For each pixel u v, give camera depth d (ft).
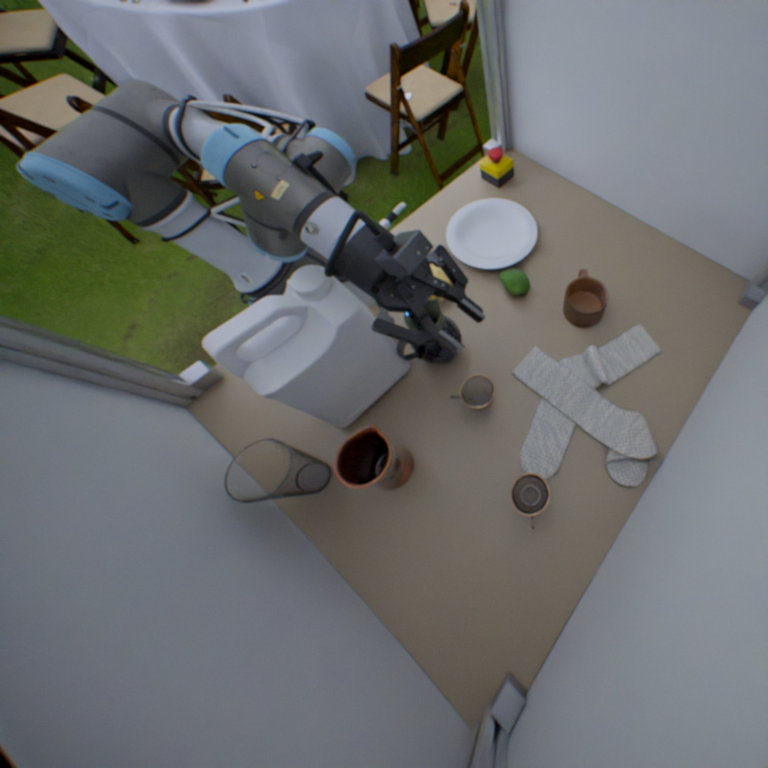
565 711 1.257
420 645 1.849
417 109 5.811
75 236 6.449
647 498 2.014
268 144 1.186
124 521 1.322
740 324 2.694
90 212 1.503
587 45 2.356
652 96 2.323
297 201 1.183
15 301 5.887
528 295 2.771
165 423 2.033
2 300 5.890
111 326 5.736
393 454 1.882
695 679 0.772
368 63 6.258
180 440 1.988
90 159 1.395
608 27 2.207
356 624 1.721
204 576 1.347
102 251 6.333
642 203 2.981
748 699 0.632
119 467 1.526
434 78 6.174
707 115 2.201
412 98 5.925
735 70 1.968
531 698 1.671
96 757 0.810
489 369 2.503
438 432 2.310
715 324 2.690
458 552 2.024
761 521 0.901
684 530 1.283
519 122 3.191
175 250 6.385
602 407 2.373
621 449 2.172
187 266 6.249
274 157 1.171
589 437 2.314
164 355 5.545
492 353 2.556
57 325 5.727
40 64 8.330
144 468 1.615
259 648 1.261
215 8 4.989
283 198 1.172
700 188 2.564
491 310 2.707
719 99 2.105
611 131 2.683
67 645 0.932
